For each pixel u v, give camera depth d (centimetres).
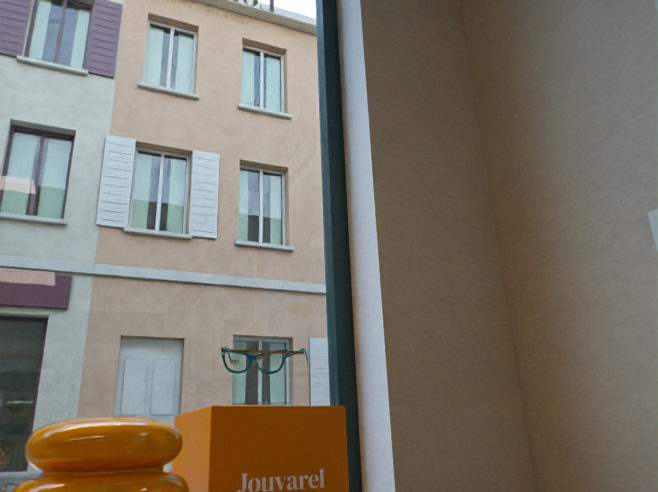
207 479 89.0
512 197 155.5
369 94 158.0
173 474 64.5
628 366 117.1
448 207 155.9
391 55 167.0
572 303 132.4
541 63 150.8
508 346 148.2
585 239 130.9
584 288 129.6
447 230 153.0
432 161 159.3
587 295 128.6
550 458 133.3
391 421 127.0
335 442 100.7
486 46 173.9
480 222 159.0
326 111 170.0
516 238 152.2
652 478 109.7
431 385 134.5
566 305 133.9
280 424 96.9
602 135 129.7
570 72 140.9
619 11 129.1
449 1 187.1
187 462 100.6
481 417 137.3
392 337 134.5
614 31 129.8
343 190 162.4
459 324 144.0
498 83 166.6
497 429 138.0
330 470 98.5
